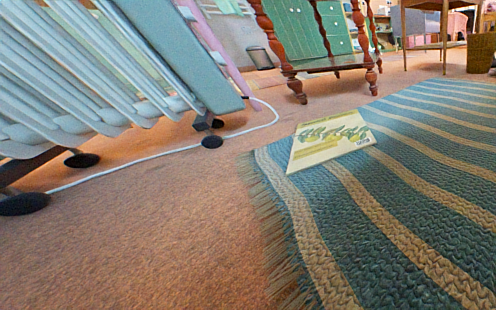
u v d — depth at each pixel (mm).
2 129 308
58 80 332
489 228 213
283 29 2030
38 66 316
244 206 284
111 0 350
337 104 725
